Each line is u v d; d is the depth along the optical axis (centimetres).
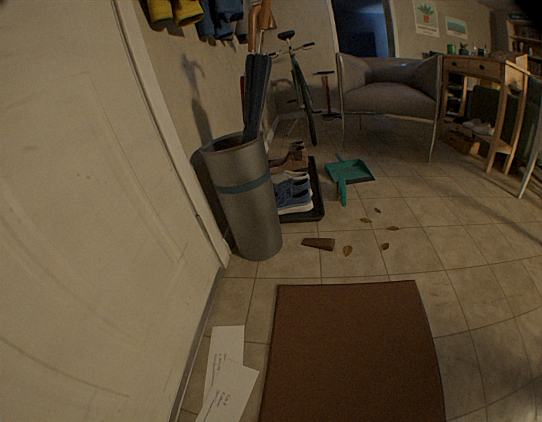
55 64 14.6
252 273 70.9
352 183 101.1
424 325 41.2
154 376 35.1
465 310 39.1
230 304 63.0
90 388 20.2
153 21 29.6
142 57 30.9
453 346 34.1
